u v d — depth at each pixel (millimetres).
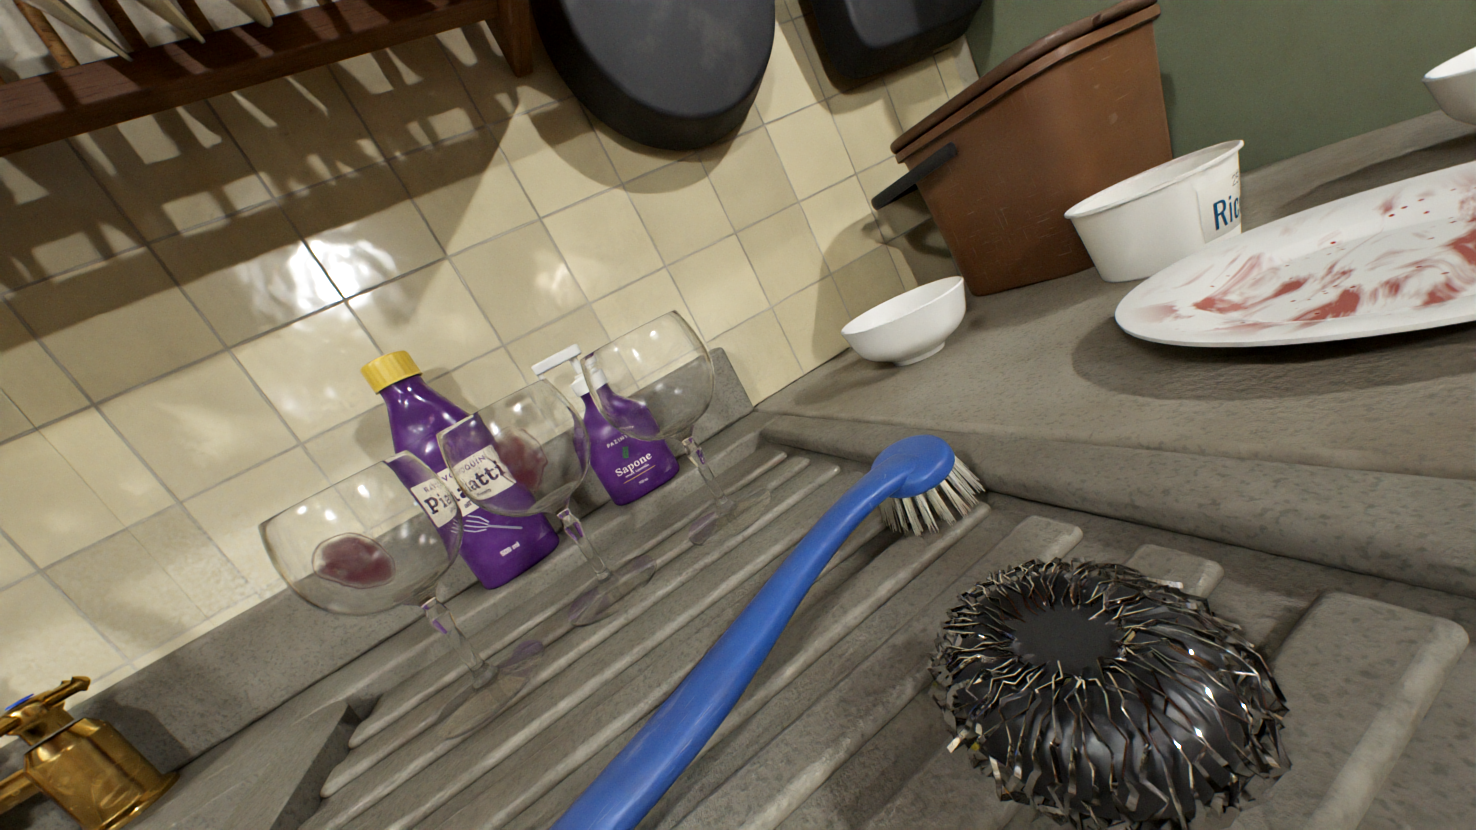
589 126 526
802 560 207
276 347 441
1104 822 110
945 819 127
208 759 404
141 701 402
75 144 390
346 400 461
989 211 494
